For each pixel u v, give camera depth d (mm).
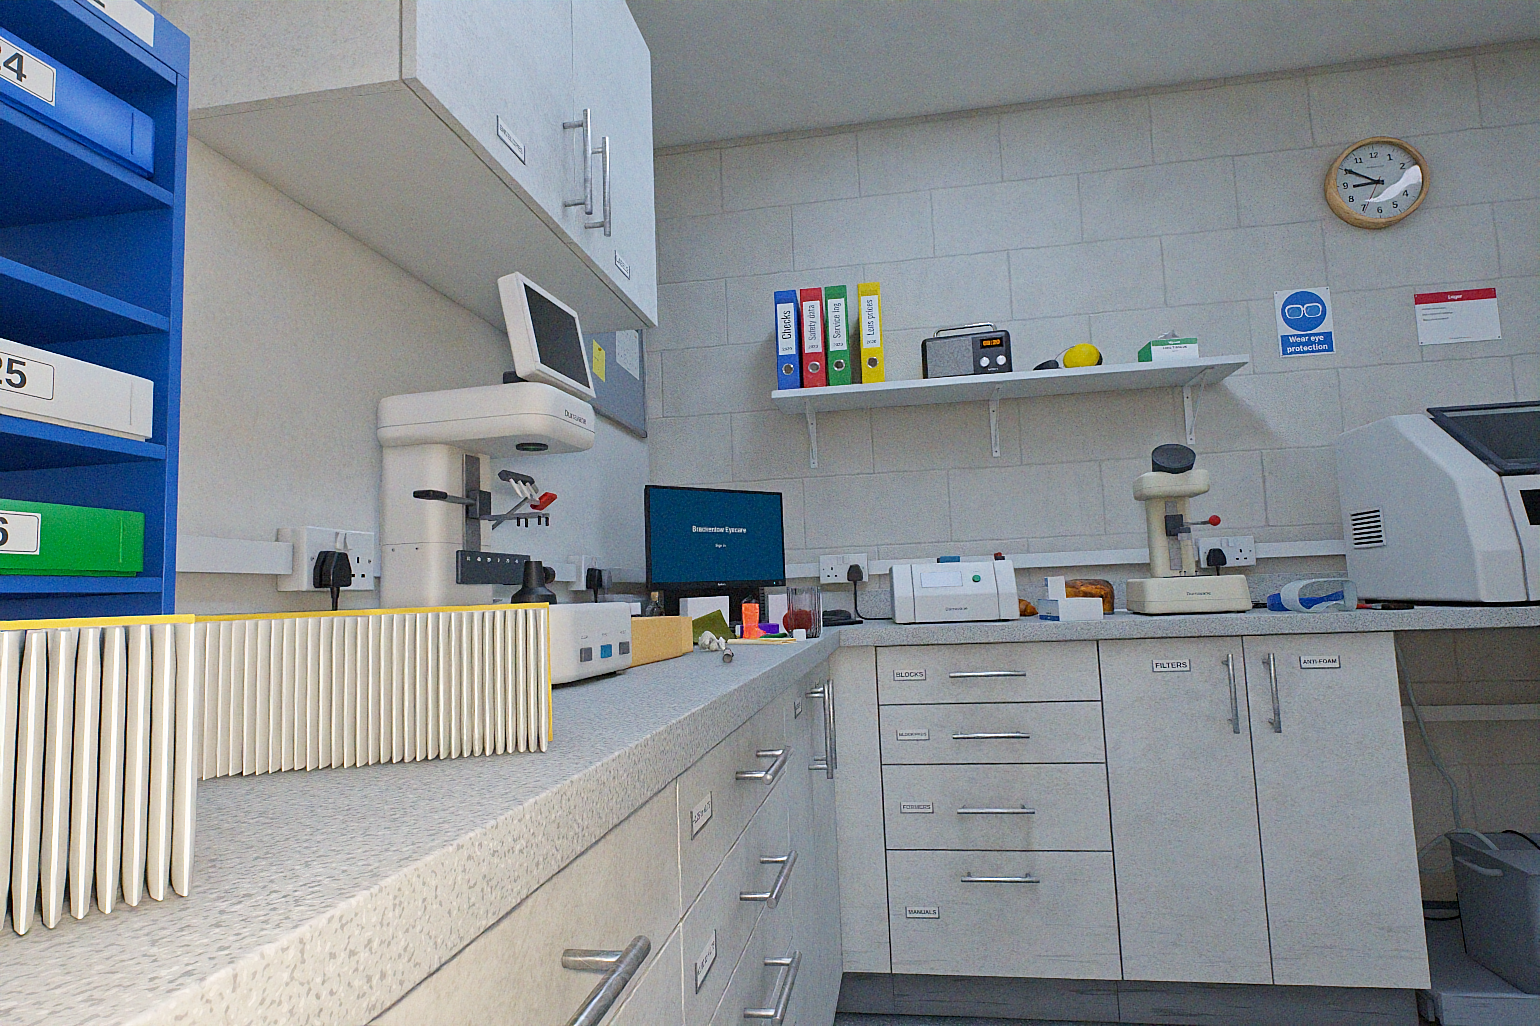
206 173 1039
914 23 2290
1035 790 1917
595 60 1505
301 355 1187
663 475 2768
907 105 2676
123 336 709
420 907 290
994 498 2594
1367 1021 1830
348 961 253
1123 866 1874
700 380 2776
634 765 515
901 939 1935
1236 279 2537
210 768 455
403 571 933
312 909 249
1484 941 1970
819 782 1700
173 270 708
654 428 2787
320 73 943
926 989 1979
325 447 1226
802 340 2495
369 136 1035
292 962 231
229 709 463
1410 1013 1819
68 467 706
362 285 1332
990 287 2652
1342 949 1792
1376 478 2177
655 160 2869
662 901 653
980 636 1937
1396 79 2514
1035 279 2632
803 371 2487
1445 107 2486
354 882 272
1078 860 1890
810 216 2765
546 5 1297
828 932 1714
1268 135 2558
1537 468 1834
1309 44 2448
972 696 1957
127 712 261
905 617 2088
